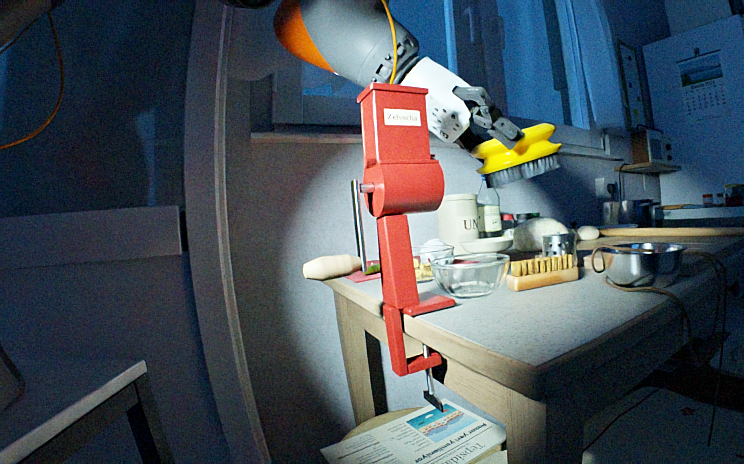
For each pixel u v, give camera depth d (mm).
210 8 496
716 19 1360
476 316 337
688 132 1556
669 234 732
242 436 520
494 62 1145
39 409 175
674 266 353
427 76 420
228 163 692
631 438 490
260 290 729
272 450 714
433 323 323
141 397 295
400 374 358
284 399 744
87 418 209
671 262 350
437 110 443
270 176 747
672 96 1600
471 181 1069
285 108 772
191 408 487
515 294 416
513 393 281
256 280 725
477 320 324
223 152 567
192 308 503
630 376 350
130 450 416
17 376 199
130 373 286
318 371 797
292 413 752
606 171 1486
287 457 733
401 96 353
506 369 231
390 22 386
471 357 266
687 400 577
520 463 277
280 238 760
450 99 425
